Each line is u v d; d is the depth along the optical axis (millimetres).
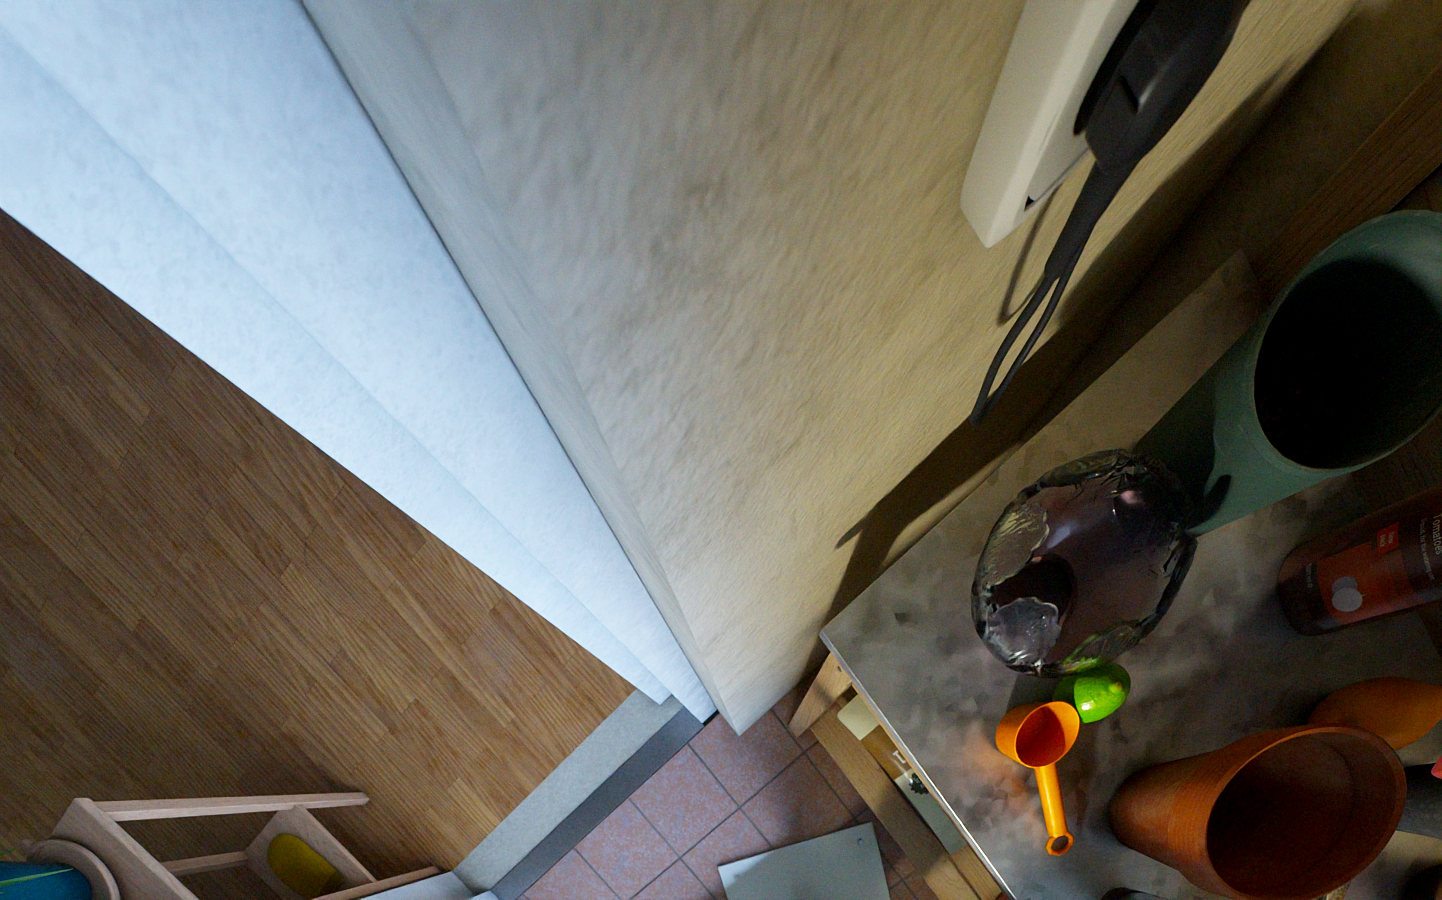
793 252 149
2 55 145
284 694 1356
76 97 104
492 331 195
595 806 1362
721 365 166
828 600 626
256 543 1252
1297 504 380
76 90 103
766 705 1124
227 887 1545
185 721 1403
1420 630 396
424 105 91
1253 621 404
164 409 1185
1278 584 394
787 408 214
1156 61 138
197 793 1463
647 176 106
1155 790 394
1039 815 462
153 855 1536
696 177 113
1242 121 302
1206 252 391
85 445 1223
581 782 1350
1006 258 239
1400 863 446
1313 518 382
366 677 1323
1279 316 289
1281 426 321
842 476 321
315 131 128
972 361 315
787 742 1273
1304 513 382
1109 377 369
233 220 130
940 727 448
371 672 1318
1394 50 279
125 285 192
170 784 1463
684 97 99
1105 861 468
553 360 143
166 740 1425
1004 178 165
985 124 159
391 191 146
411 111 100
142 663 1367
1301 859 363
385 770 1391
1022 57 142
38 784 1502
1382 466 367
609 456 170
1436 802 386
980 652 428
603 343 130
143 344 1151
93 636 1357
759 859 1354
